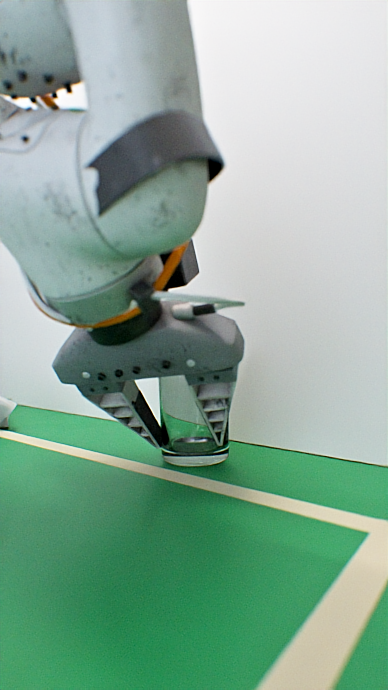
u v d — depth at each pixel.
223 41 0.449
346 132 0.375
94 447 0.454
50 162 0.194
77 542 0.251
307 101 0.396
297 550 0.235
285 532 0.256
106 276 0.234
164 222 0.198
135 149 0.177
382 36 0.354
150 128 0.176
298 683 0.148
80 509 0.297
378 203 0.361
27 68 0.208
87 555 0.236
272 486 0.330
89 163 0.186
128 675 0.154
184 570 0.219
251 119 0.433
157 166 0.177
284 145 0.412
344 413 0.387
